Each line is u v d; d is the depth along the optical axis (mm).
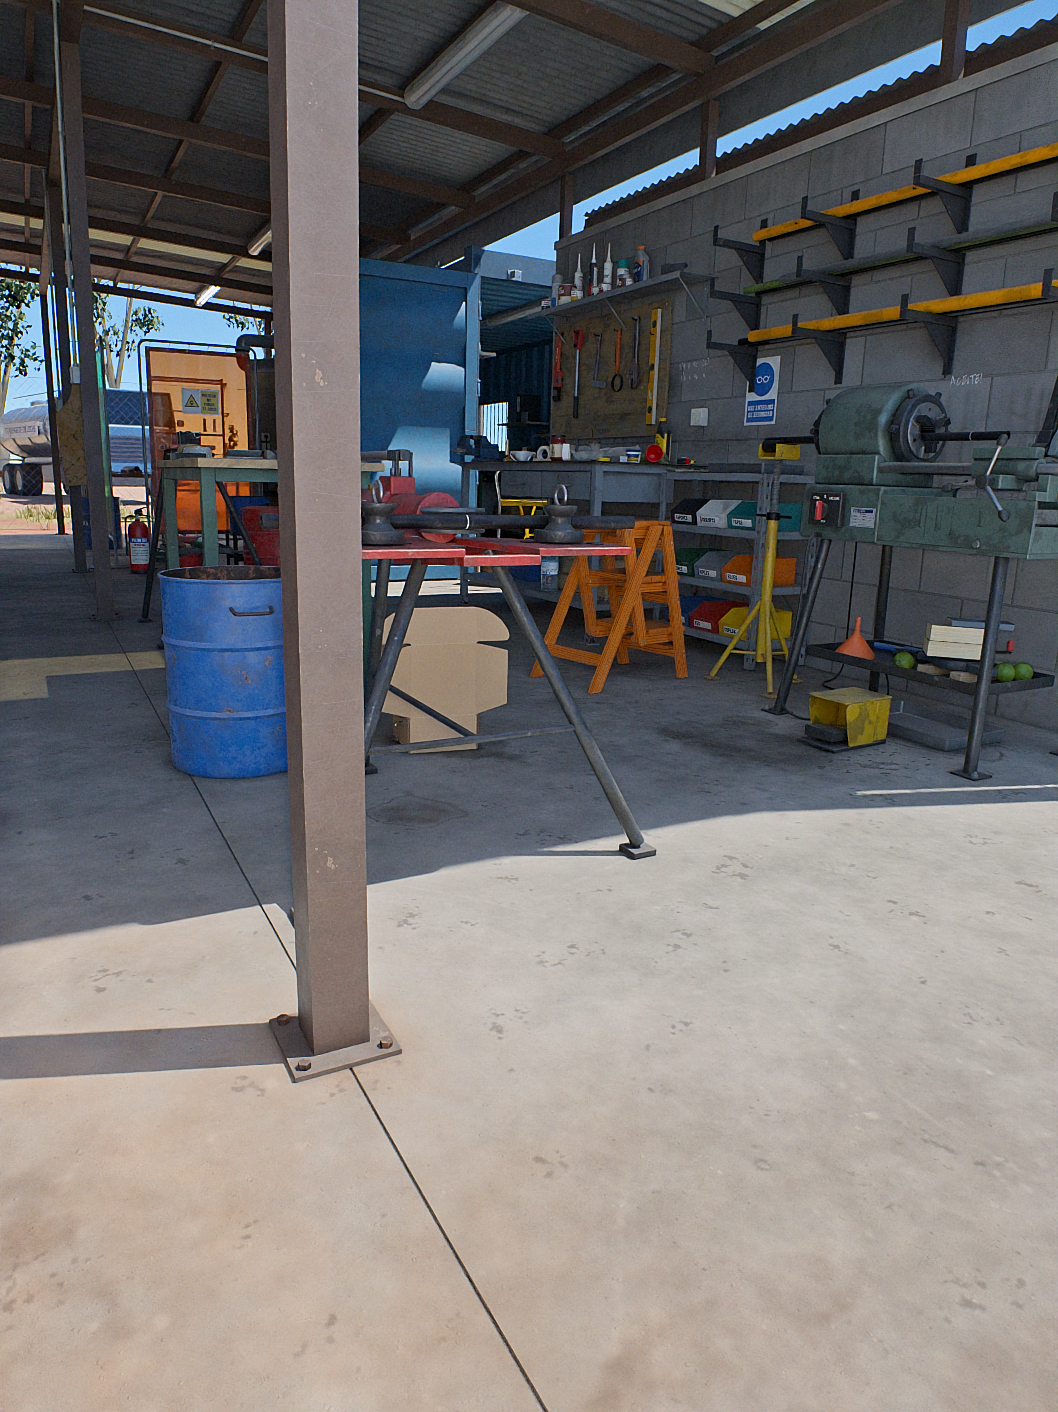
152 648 4058
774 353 4081
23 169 6843
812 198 3800
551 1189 1017
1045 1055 1280
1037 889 1831
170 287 10832
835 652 3046
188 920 1608
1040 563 3080
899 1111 1159
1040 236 2931
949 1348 827
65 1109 1115
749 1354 820
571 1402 772
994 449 2510
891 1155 1080
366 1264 909
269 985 1411
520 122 5363
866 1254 935
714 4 3913
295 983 1420
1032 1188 1028
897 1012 1384
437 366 6641
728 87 4133
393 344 6483
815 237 3803
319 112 963
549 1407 767
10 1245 909
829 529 3018
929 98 3247
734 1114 1149
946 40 3170
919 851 2014
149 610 5158
